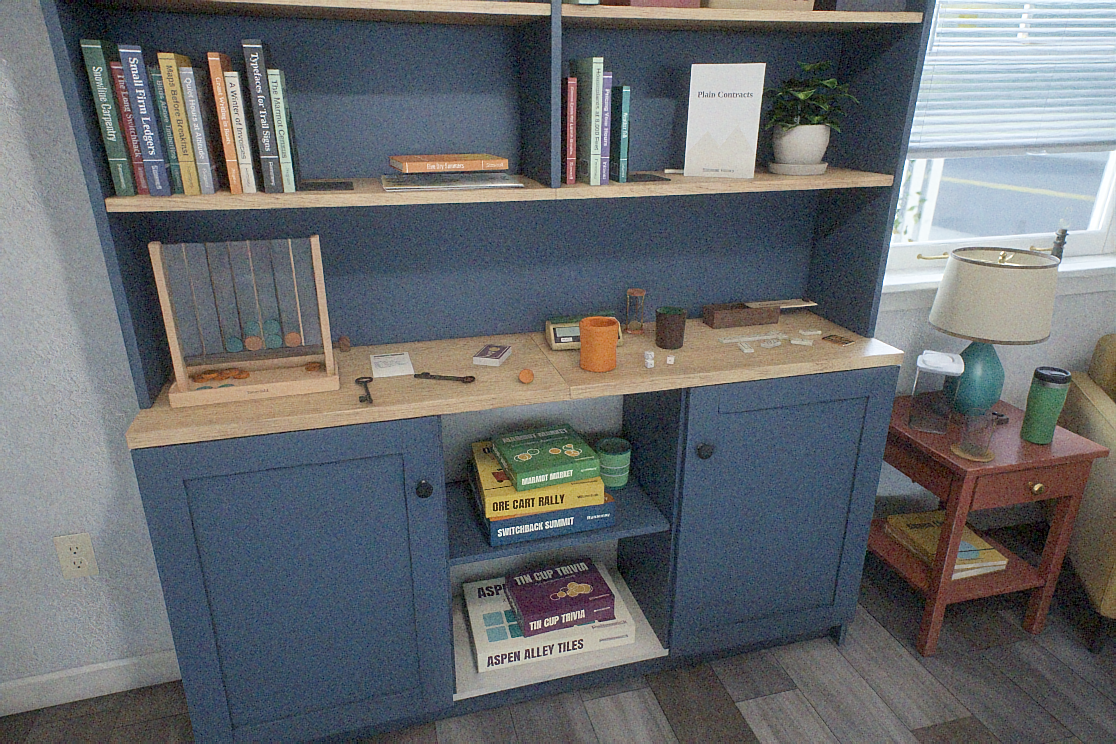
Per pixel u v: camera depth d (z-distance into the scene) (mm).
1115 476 1854
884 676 1899
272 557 1428
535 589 1846
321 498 1412
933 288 2028
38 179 1428
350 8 1234
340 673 1567
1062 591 2231
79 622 1766
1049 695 1854
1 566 1670
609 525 1681
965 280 1820
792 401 1634
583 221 1730
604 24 1490
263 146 1289
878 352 1665
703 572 1753
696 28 1590
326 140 1517
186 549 1365
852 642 2011
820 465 1734
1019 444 1856
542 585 1861
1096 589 1891
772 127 1778
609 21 1424
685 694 1833
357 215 1585
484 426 1849
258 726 1548
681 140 1726
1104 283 2266
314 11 1295
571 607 1788
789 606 1874
